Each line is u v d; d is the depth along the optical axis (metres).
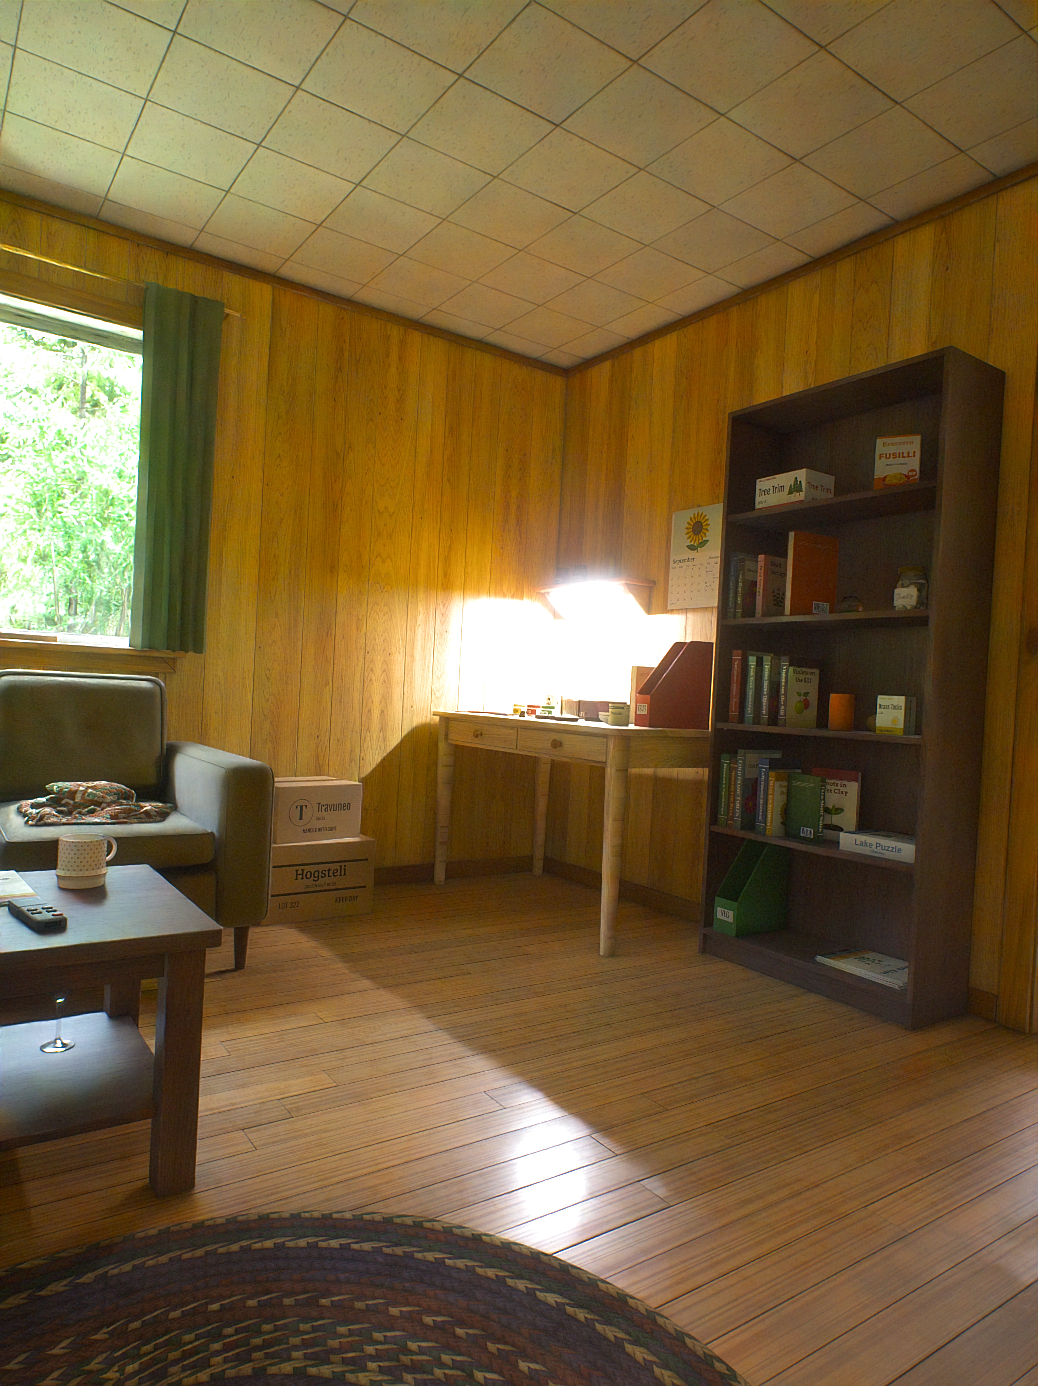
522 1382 1.060
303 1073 1.878
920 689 2.600
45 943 1.298
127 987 1.787
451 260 3.125
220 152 2.554
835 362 2.920
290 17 2.019
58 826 2.254
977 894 2.473
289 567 3.409
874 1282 1.290
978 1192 1.549
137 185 2.750
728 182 2.570
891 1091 1.941
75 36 2.117
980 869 2.468
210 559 3.238
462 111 2.316
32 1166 1.474
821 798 2.642
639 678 3.283
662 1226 1.400
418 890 3.620
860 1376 1.106
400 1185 1.475
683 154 2.450
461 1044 2.075
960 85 2.125
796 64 2.083
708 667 3.100
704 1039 2.183
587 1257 1.313
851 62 2.068
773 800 2.726
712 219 2.771
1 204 2.821
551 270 3.161
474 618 3.897
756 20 1.955
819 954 2.674
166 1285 1.194
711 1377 1.083
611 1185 1.508
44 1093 1.439
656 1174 1.552
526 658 4.067
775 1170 1.586
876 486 2.597
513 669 4.028
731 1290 1.255
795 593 2.689
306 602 3.454
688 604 3.424
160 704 2.915
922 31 1.963
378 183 2.670
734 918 2.825
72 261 2.942
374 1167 1.526
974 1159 1.663
